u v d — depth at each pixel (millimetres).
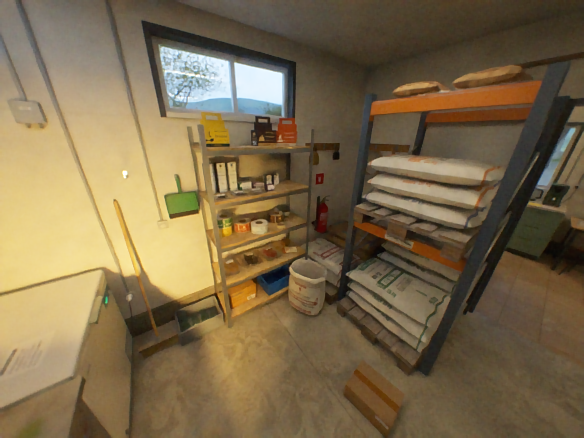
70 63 1123
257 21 1530
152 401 1398
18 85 1028
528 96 874
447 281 1831
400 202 1508
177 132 1542
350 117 2611
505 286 2563
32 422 656
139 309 1797
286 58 1861
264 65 1851
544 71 1446
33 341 941
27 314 1084
